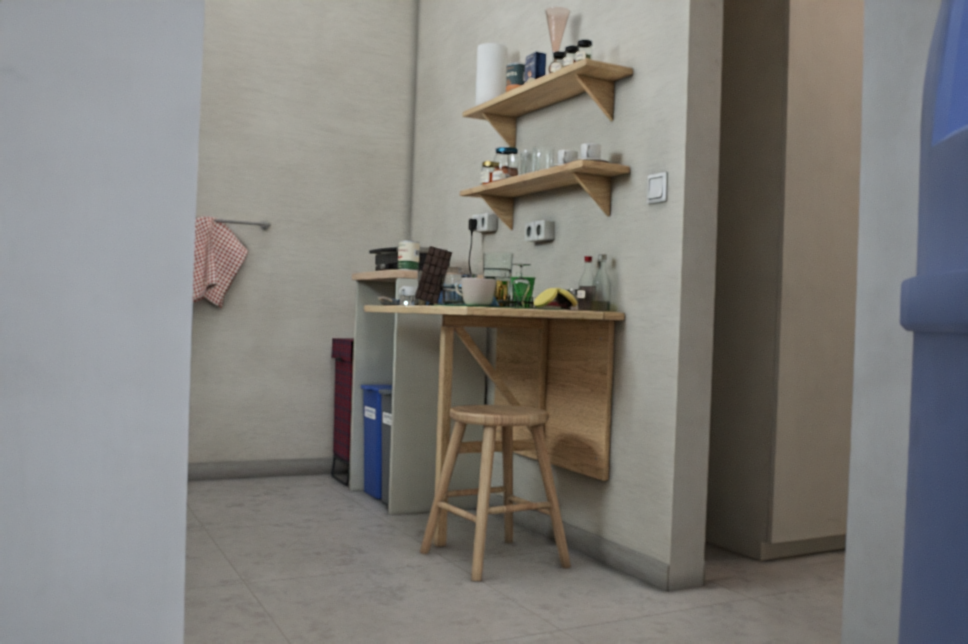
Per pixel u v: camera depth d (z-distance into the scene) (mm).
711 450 2871
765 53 2702
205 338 3605
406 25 3990
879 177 1164
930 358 409
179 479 670
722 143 2866
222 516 2986
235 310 3660
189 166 669
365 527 2916
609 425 2580
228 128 3630
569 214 2821
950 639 371
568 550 2715
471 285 2364
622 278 2557
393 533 2850
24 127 615
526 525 2990
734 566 2588
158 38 656
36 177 619
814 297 2687
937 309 383
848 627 1184
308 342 3808
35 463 623
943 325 378
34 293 620
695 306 2349
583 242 2744
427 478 3178
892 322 1140
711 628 2048
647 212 2460
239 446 3678
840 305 2742
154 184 657
